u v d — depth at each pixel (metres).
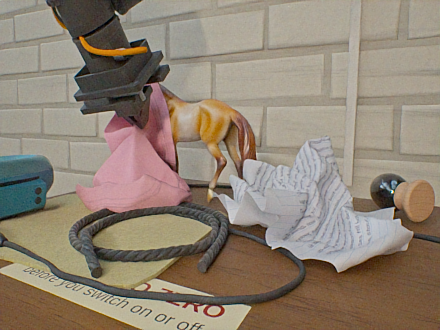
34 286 0.227
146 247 0.289
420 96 0.487
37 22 0.874
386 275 0.249
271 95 0.592
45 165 0.395
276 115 0.590
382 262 0.272
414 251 0.296
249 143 0.419
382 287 0.231
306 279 0.242
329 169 0.332
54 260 0.260
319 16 0.541
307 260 0.275
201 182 0.612
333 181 0.337
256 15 0.590
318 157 0.336
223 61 0.632
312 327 0.186
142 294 0.211
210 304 0.205
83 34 0.345
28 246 0.288
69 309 0.200
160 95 0.480
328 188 0.337
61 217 0.374
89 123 0.816
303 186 0.320
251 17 0.595
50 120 0.884
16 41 0.923
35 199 0.369
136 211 0.373
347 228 0.303
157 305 0.205
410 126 0.494
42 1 0.859
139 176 0.396
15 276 0.240
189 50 0.661
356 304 0.209
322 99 0.553
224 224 0.324
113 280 0.229
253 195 0.309
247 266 0.261
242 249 0.296
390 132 0.508
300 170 0.356
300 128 0.572
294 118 0.576
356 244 0.291
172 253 0.262
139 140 0.417
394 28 0.493
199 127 0.450
